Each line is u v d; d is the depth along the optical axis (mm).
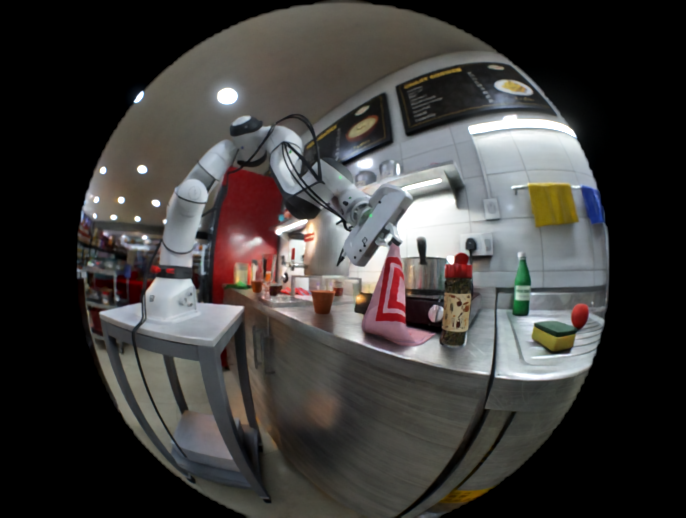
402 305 291
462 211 643
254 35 376
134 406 147
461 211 646
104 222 2644
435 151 718
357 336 307
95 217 1810
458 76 510
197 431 360
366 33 501
